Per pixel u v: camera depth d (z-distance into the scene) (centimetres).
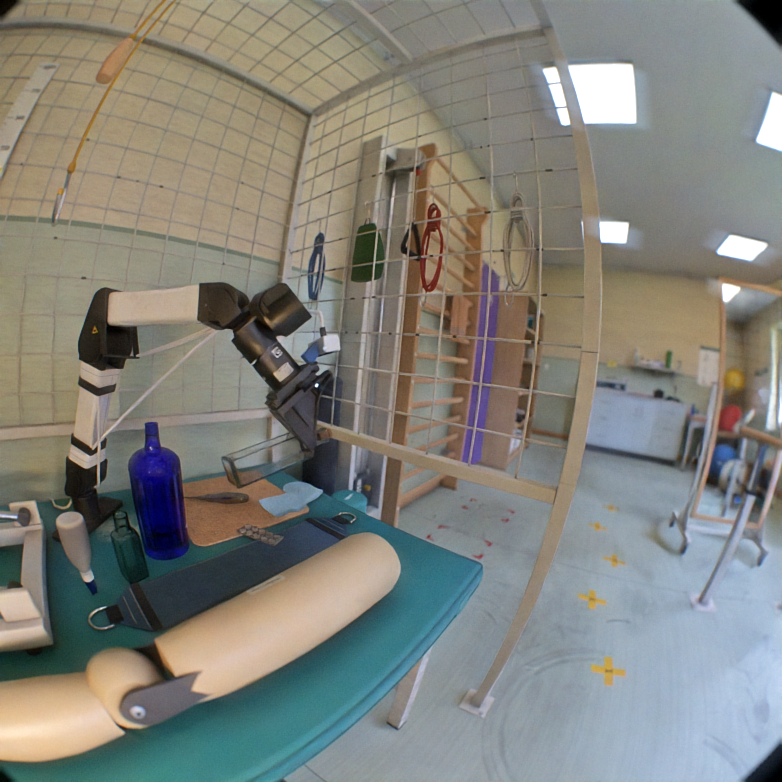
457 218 190.6
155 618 29.2
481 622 100.8
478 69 119.5
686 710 30.2
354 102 114.8
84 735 6.8
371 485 155.6
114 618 25.8
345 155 119.3
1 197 27.7
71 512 28.2
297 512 68.0
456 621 102.1
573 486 51.5
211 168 76.9
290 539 57.0
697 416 273.9
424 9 78.2
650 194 186.4
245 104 76.9
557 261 432.6
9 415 43.7
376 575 38.4
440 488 241.7
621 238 288.1
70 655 16.7
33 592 19.3
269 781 13.2
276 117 88.1
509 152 202.8
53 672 12.7
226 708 19.9
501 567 138.5
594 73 89.1
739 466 112.1
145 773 7.9
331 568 35.9
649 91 81.3
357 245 86.4
